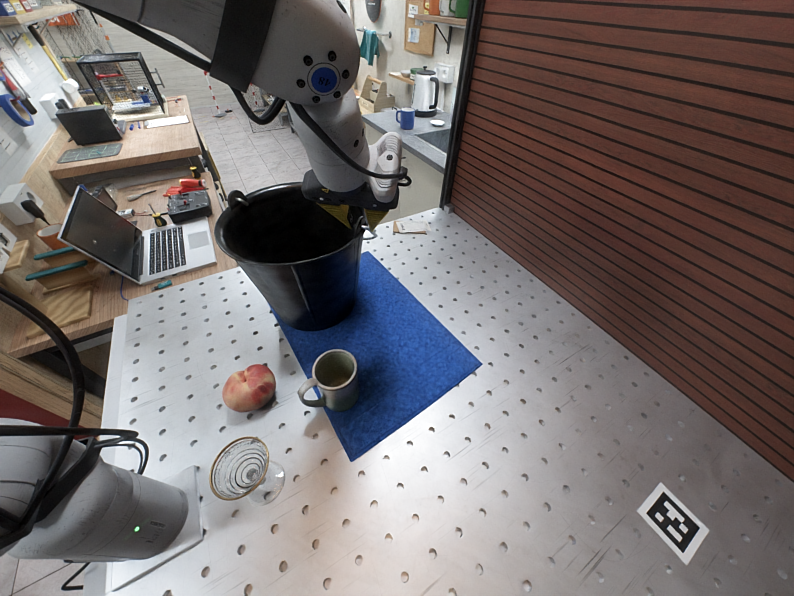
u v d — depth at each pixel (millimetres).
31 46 1454
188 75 4207
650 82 501
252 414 579
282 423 564
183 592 398
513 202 856
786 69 376
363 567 423
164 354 658
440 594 406
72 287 912
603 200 637
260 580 410
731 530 463
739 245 474
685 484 508
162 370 642
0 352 736
